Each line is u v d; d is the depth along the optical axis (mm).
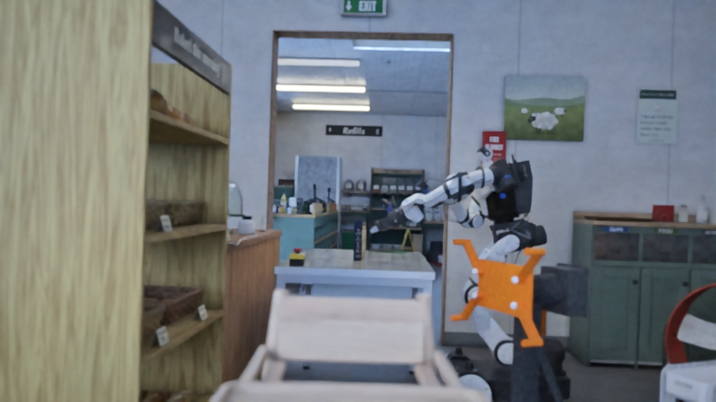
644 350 4544
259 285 3433
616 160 5035
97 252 1757
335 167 11958
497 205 3606
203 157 2650
